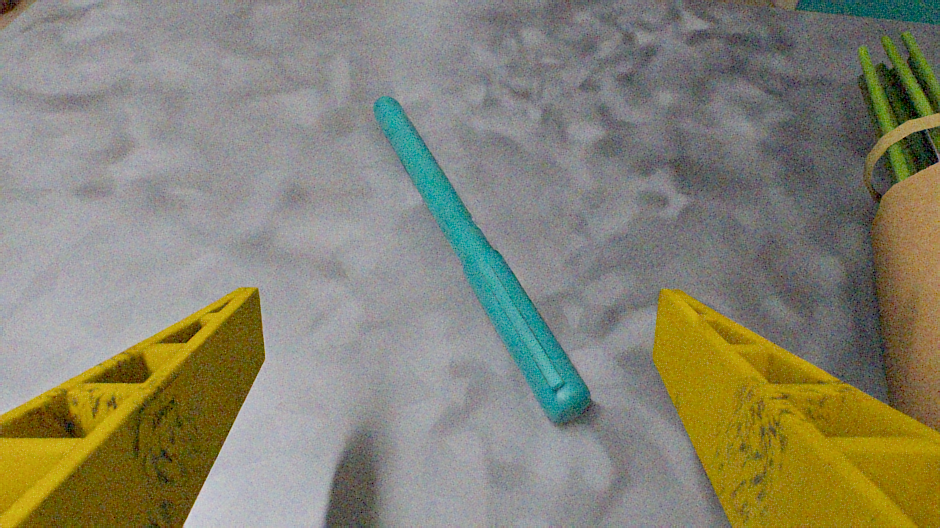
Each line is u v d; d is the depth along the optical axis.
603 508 0.160
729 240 0.223
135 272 0.201
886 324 0.166
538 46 0.299
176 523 0.097
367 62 0.283
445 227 0.208
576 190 0.236
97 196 0.221
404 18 0.309
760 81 0.289
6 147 0.235
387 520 0.156
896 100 0.241
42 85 0.260
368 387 0.179
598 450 0.170
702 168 0.247
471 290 0.203
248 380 0.130
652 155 0.251
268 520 0.154
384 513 0.157
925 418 0.135
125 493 0.082
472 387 0.180
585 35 0.307
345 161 0.240
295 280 0.202
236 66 0.276
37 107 0.251
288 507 0.156
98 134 0.243
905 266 0.162
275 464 0.163
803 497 0.080
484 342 0.190
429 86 0.274
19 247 0.205
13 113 0.248
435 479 0.163
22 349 0.181
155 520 0.091
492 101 0.269
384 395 0.177
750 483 0.095
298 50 0.286
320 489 0.160
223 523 0.153
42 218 0.214
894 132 0.207
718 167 0.248
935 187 0.171
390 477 0.163
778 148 0.258
